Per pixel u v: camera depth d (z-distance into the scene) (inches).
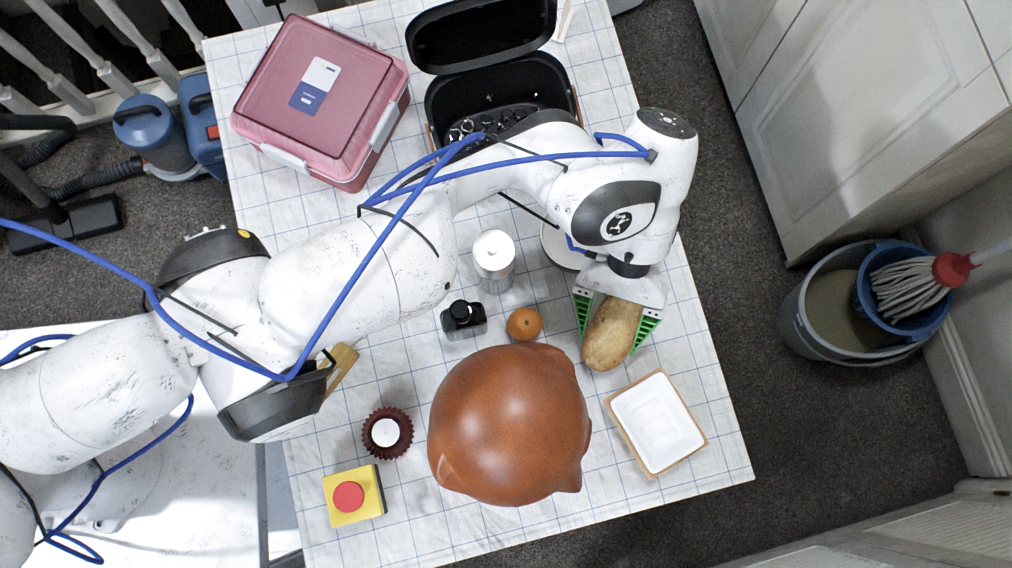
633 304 45.25
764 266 79.53
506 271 42.33
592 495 45.40
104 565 44.91
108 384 28.46
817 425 76.44
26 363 30.51
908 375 77.48
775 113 71.28
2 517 31.81
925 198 62.84
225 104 49.94
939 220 70.62
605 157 34.76
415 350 46.96
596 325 45.29
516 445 35.24
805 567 63.41
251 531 45.35
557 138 35.91
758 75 71.85
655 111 35.95
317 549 44.68
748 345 77.93
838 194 63.33
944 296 68.55
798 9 61.52
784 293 79.00
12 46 67.70
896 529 67.45
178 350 29.76
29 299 78.22
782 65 66.64
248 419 30.60
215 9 170.89
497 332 47.22
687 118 82.60
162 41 160.82
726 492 75.12
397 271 30.03
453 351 46.97
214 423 46.54
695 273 79.32
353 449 45.79
